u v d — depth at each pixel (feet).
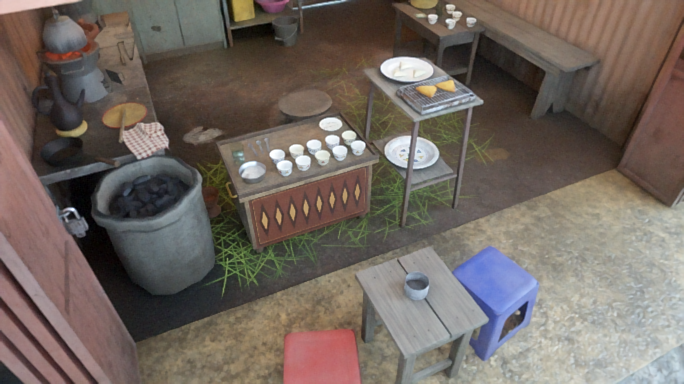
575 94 9.439
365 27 13.195
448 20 9.627
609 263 6.581
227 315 5.970
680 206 7.478
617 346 5.585
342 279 6.406
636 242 6.884
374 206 7.511
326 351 4.666
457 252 6.766
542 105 9.305
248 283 6.353
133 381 5.075
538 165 8.319
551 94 9.208
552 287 6.273
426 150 7.357
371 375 5.346
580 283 6.319
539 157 8.500
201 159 8.501
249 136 6.819
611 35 8.306
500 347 5.601
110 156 6.194
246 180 5.957
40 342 3.407
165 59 11.710
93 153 6.249
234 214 7.395
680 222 7.198
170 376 5.338
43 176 5.888
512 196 7.688
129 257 5.584
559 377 5.298
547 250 6.781
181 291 6.258
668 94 6.951
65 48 6.724
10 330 3.219
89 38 8.035
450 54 11.826
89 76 7.151
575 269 6.506
